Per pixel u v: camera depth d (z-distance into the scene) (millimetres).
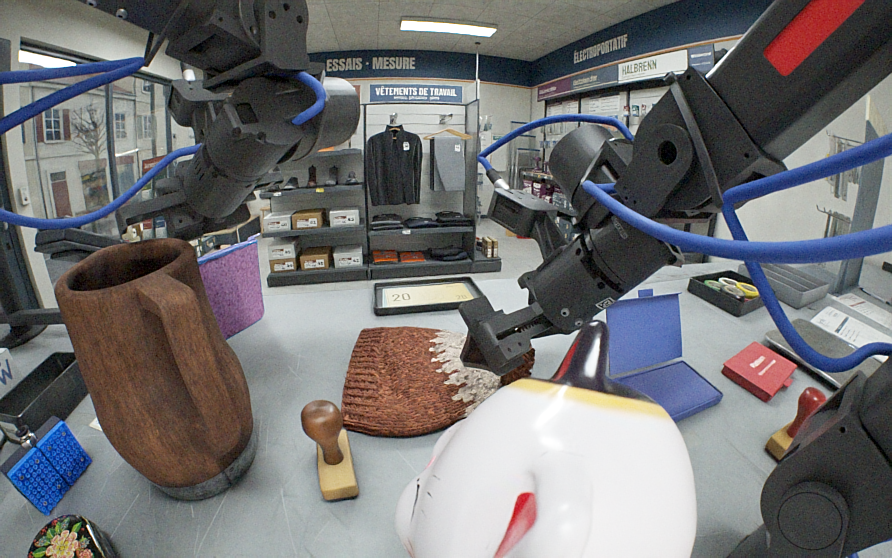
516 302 522
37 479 93
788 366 291
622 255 196
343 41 3888
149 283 125
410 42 4199
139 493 150
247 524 161
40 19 676
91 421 192
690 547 52
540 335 339
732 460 203
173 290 123
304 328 426
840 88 61
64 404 182
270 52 139
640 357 330
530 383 100
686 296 547
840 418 67
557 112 4499
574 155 220
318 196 3026
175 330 119
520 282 260
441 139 2778
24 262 1024
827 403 97
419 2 2820
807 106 74
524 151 5646
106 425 120
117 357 118
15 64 628
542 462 65
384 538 172
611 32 3011
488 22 3398
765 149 102
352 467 208
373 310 468
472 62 4858
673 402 275
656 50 2466
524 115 5399
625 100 3071
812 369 276
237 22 119
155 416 134
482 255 3404
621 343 327
